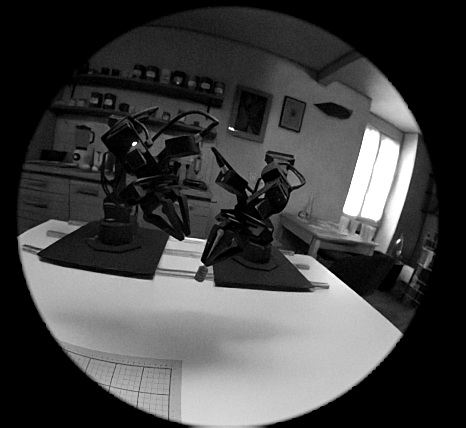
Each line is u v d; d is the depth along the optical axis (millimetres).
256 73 1790
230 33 1555
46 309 336
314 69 1848
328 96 1964
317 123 2030
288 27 1299
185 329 407
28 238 571
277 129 1980
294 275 722
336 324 511
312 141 2078
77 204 1315
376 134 2439
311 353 397
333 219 2404
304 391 300
